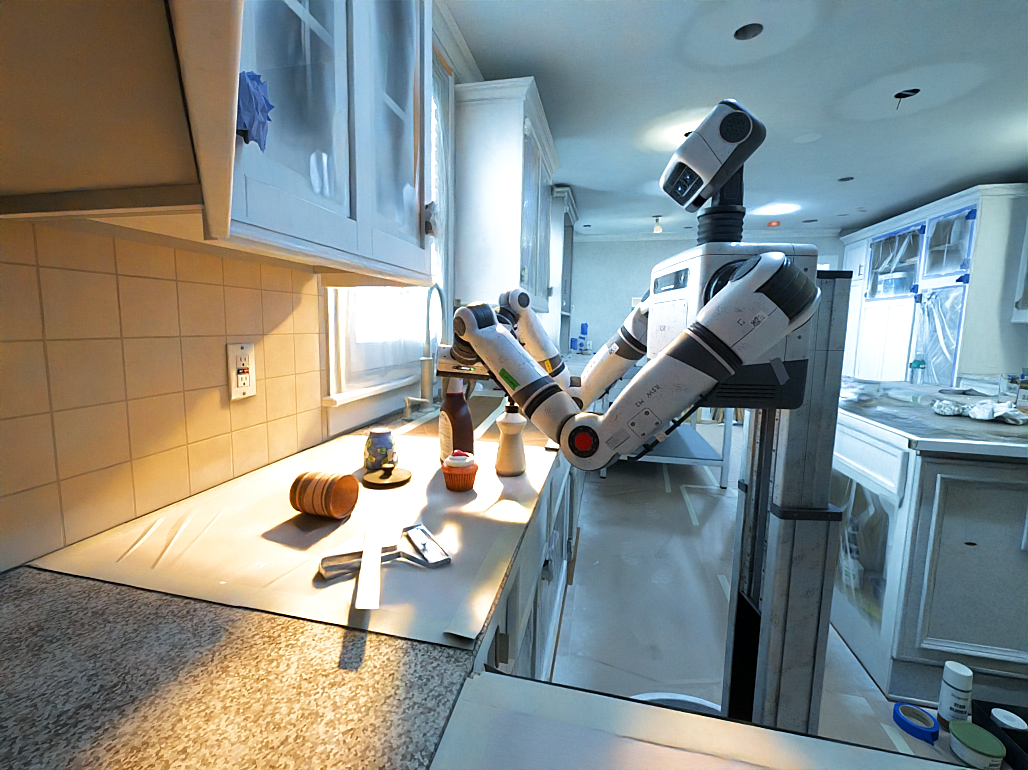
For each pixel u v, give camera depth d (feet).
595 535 8.754
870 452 5.403
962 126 9.010
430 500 2.757
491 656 2.227
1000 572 4.628
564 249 16.970
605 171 12.018
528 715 1.253
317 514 2.437
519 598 2.438
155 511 2.523
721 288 2.215
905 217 14.422
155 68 0.851
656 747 1.165
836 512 2.621
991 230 11.665
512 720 1.236
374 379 4.793
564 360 13.943
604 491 11.092
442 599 1.771
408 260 3.196
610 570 7.510
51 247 2.020
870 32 6.225
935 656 4.817
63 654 1.453
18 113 1.052
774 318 1.896
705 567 7.659
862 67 7.056
